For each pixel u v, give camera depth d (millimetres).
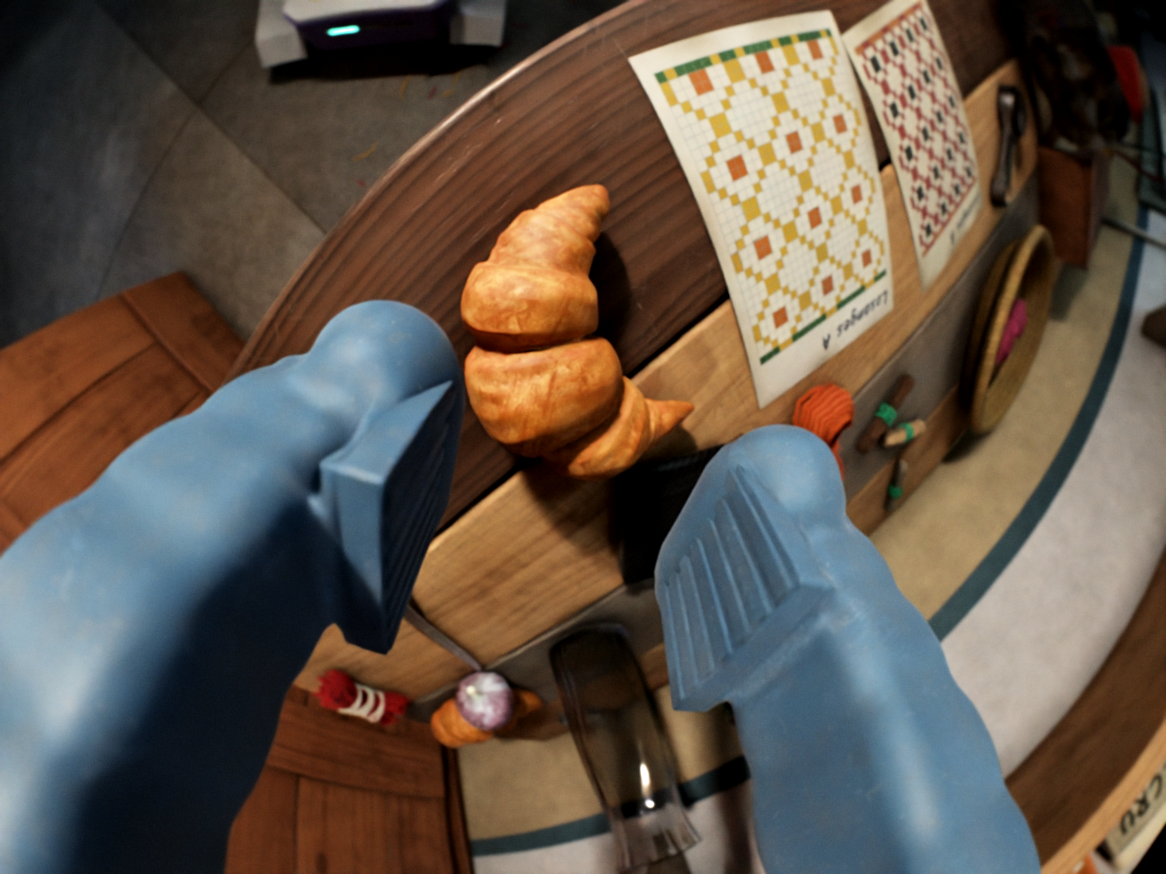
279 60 429
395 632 55
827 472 59
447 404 60
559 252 128
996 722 165
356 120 613
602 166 141
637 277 170
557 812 427
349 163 661
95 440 322
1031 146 149
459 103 651
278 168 614
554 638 318
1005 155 145
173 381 520
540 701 362
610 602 305
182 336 567
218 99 470
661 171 146
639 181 147
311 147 615
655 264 169
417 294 153
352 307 58
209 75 426
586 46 111
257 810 251
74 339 317
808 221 169
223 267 682
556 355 131
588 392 137
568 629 314
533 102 121
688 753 398
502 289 120
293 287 136
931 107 132
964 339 264
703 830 308
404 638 274
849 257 186
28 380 219
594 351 137
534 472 215
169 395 500
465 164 130
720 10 104
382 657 285
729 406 224
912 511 392
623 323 181
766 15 105
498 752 559
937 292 220
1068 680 115
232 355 714
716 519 69
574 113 127
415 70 585
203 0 297
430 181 130
